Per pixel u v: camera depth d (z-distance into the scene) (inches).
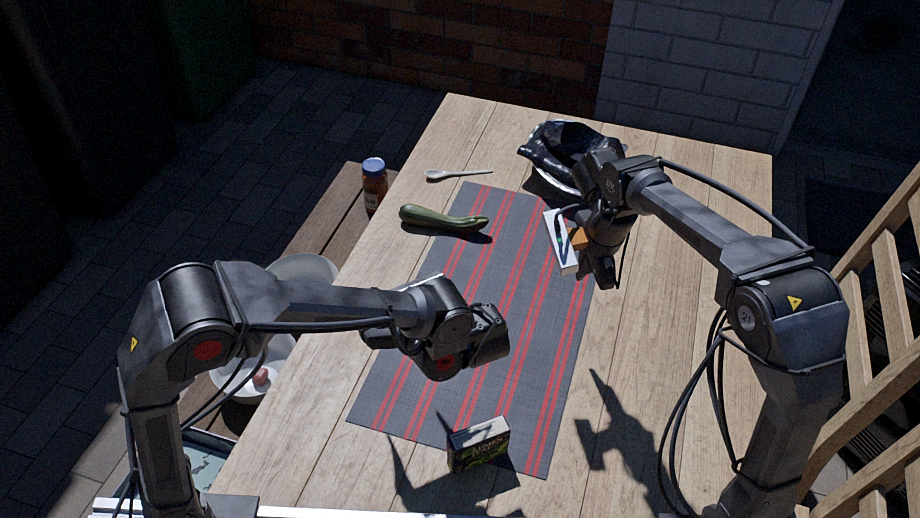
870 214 97.55
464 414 41.45
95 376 76.23
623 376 43.65
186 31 98.16
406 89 117.20
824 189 101.16
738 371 44.09
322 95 115.44
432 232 52.41
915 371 43.23
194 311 23.01
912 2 145.13
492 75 111.84
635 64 103.15
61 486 67.31
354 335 45.44
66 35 77.40
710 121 105.88
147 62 91.78
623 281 49.27
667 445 40.36
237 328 23.86
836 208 98.28
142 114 93.81
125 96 89.57
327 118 110.91
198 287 23.82
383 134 108.24
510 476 38.83
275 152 104.56
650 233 52.75
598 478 38.85
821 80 122.33
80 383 75.55
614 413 41.78
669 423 25.95
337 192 70.87
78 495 66.72
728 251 25.86
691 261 50.78
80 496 66.66
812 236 94.15
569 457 39.71
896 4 144.23
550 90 110.54
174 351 22.74
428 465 39.18
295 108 112.67
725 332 46.26
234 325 23.25
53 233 83.80
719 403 27.26
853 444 70.26
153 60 92.94
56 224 83.93
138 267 87.69
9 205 76.17
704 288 48.96
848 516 46.10
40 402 73.77
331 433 40.52
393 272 49.40
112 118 88.35
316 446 39.84
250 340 24.06
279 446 39.79
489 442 37.58
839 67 125.62
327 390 42.48
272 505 37.35
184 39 98.57
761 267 24.86
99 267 87.54
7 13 70.23
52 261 84.90
